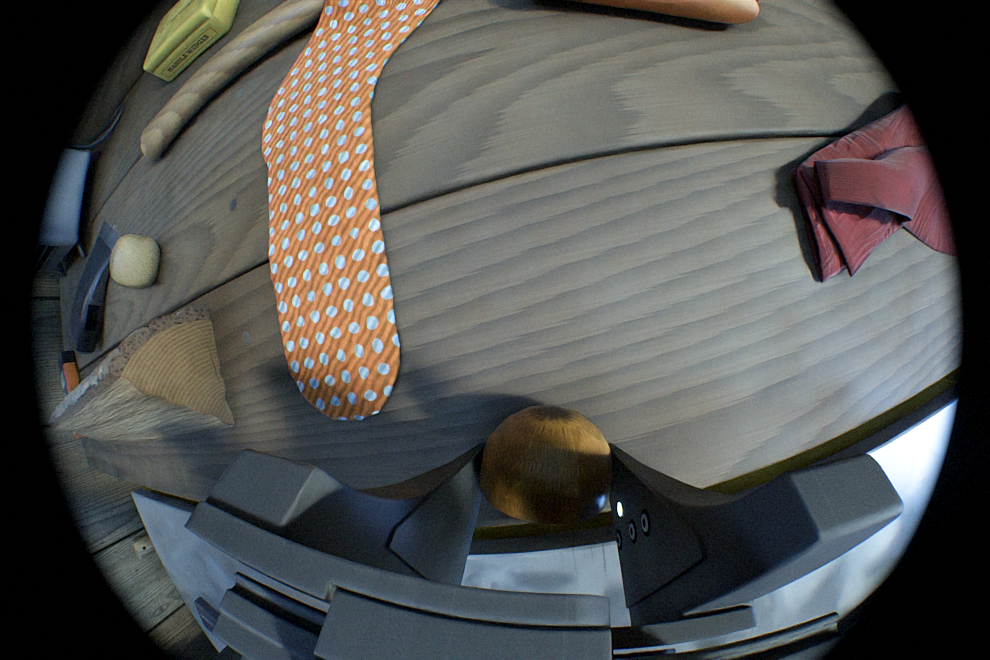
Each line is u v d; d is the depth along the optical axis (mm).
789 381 126
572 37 134
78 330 196
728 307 131
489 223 147
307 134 158
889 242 107
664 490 71
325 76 155
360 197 153
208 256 181
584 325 143
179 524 204
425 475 92
